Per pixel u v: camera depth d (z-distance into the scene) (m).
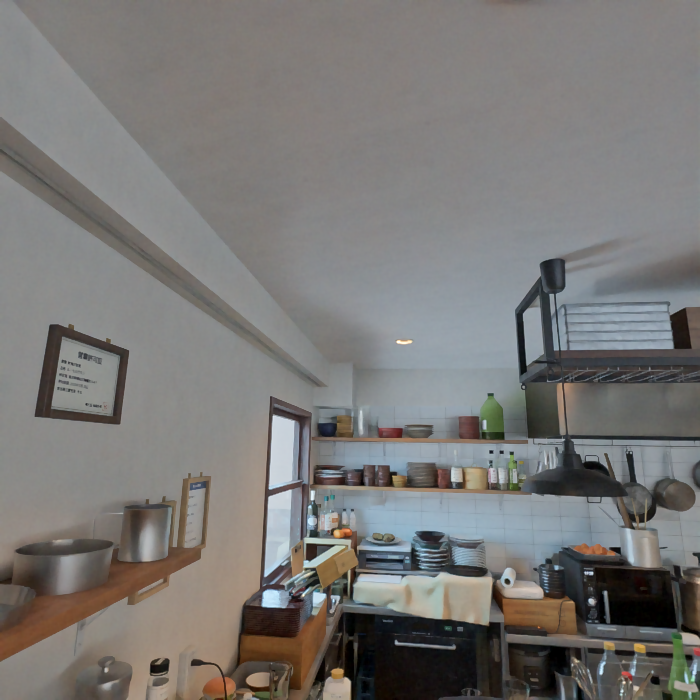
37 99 0.751
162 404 1.349
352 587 3.116
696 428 2.663
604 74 0.820
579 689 2.703
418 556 3.172
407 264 1.664
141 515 0.973
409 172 1.118
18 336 0.852
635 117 0.923
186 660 1.422
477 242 1.481
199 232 1.335
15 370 0.844
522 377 2.028
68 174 0.824
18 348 0.851
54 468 0.935
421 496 3.500
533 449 3.467
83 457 1.018
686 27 0.728
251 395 2.118
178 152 1.059
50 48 0.779
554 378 2.042
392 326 2.487
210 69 0.826
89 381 1.029
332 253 1.584
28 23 0.734
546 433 3.023
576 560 2.889
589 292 1.914
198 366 1.584
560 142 1.001
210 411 1.676
